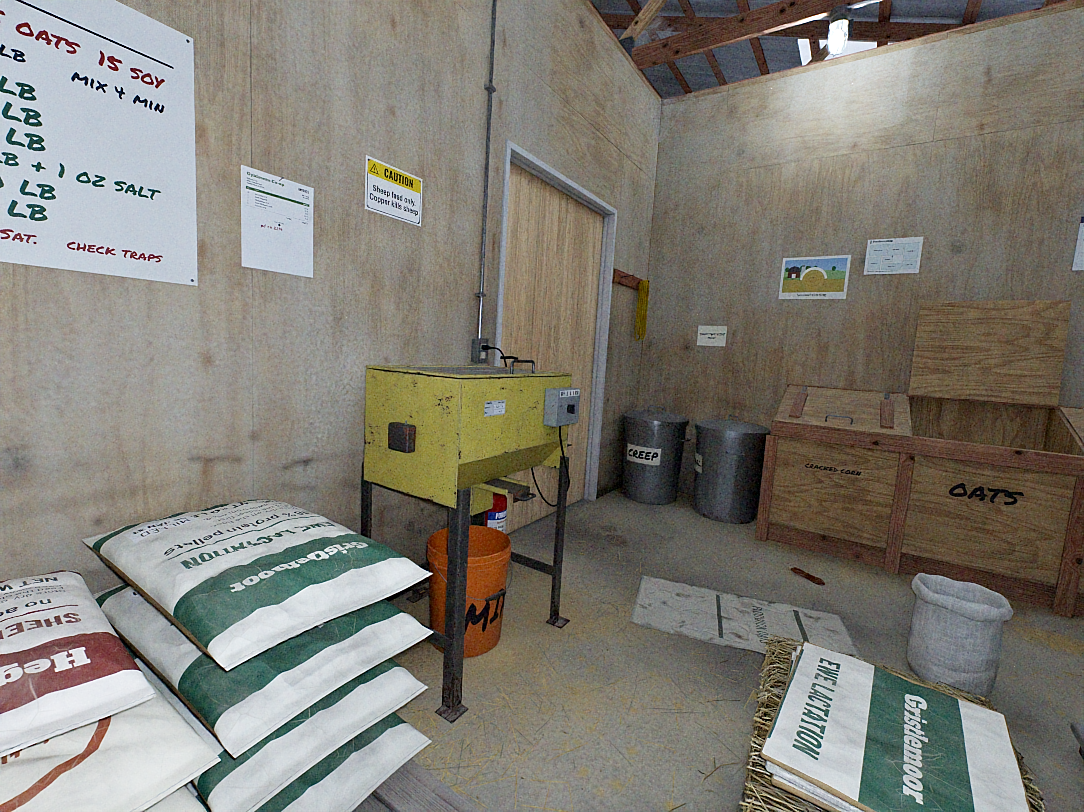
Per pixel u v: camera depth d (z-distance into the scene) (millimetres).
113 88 1110
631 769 1249
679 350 3770
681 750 1319
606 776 1224
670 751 1314
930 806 748
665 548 2701
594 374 3400
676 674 1634
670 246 3763
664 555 2602
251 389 1438
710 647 1798
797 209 3266
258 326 1435
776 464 2846
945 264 2856
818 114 3168
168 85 1193
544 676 1585
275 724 774
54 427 1092
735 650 1789
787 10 2799
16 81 986
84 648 698
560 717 1412
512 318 2571
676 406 3809
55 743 655
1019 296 2688
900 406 2760
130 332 1186
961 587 1732
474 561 1602
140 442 1227
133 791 651
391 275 1812
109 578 1205
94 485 1161
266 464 1499
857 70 3039
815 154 3190
